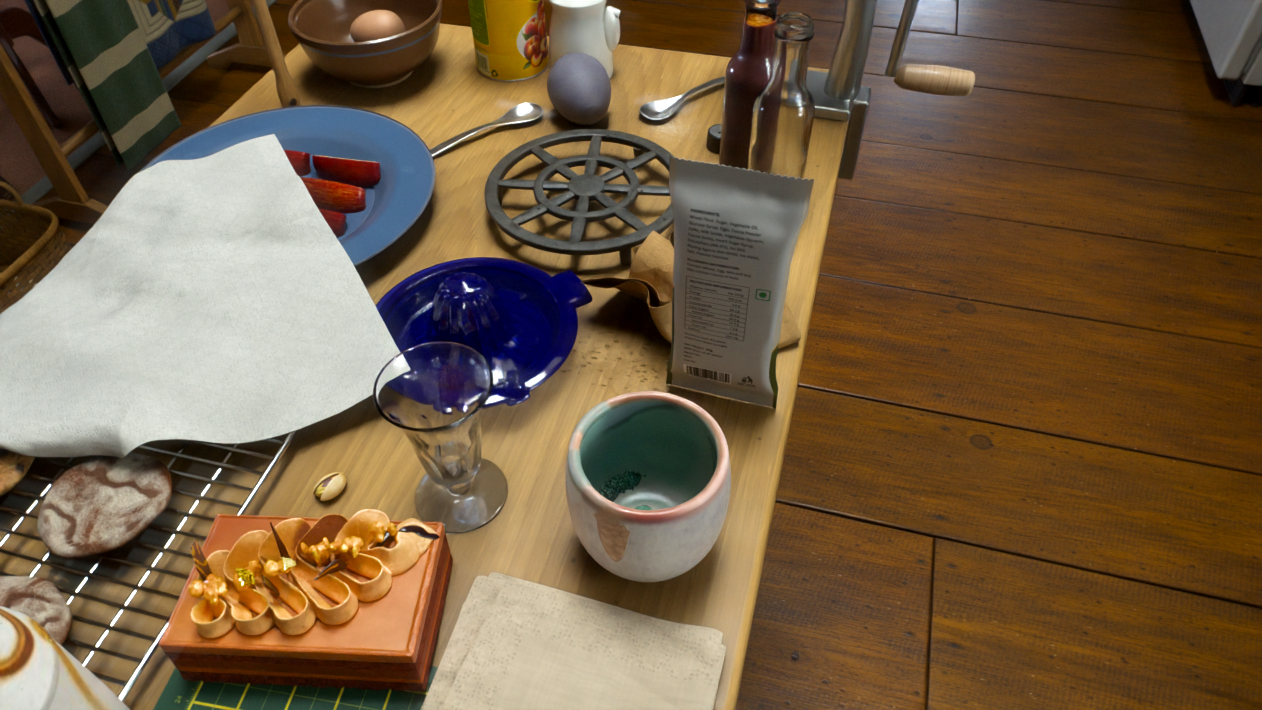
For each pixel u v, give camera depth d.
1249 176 2.188
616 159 0.796
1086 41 2.676
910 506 1.548
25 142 2.408
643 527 0.438
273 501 0.549
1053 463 1.604
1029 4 2.851
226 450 0.578
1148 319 1.852
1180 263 1.971
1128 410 1.684
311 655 0.437
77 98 2.563
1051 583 1.440
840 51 0.808
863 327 1.854
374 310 0.628
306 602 0.438
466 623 0.486
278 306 0.635
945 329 1.845
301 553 0.464
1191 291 1.907
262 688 0.464
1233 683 1.319
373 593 0.452
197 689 0.465
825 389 1.739
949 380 1.747
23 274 1.775
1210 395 1.705
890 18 2.801
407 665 0.439
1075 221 2.081
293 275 0.657
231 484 0.537
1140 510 1.531
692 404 0.482
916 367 1.773
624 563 0.464
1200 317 1.853
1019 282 1.939
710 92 0.872
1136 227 2.060
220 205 0.703
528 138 0.823
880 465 1.610
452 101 0.871
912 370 1.768
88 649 0.485
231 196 0.715
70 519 0.512
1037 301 1.897
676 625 0.483
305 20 0.885
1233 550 1.473
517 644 0.475
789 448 1.641
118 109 1.973
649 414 0.501
